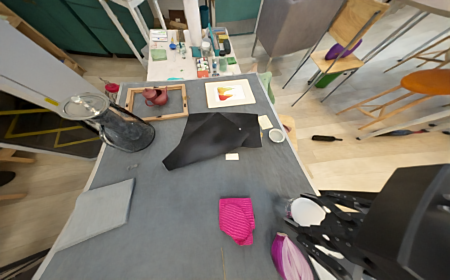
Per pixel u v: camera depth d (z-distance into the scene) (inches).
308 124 61.79
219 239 12.40
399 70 76.31
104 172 15.51
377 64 79.70
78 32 73.62
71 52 82.66
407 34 88.98
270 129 18.57
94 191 14.08
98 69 78.84
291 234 12.70
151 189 14.52
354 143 56.85
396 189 5.52
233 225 12.30
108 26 71.47
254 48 85.67
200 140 17.32
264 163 16.04
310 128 60.66
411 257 4.10
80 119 11.00
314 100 69.25
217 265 11.65
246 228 12.10
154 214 13.38
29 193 47.99
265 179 15.08
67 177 49.91
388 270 4.49
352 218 7.88
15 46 31.16
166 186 14.66
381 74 75.91
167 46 40.37
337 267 6.90
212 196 14.15
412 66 76.93
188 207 13.64
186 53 39.05
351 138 58.01
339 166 51.97
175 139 17.68
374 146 56.23
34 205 46.33
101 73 77.46
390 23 95.47
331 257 7.28
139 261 11.90
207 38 42.63
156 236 12.57
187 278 11.37
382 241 4.49
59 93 33.00
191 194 14.25
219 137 17.65
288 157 16.46
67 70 38.03
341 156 53.99
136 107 20.44
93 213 13.46
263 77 29.27
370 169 51.71
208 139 17.48
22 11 69.73
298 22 58.59
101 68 79.41
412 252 4.15
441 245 4.29
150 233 12.69
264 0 68.09
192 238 12.44
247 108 20.56
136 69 80.86
